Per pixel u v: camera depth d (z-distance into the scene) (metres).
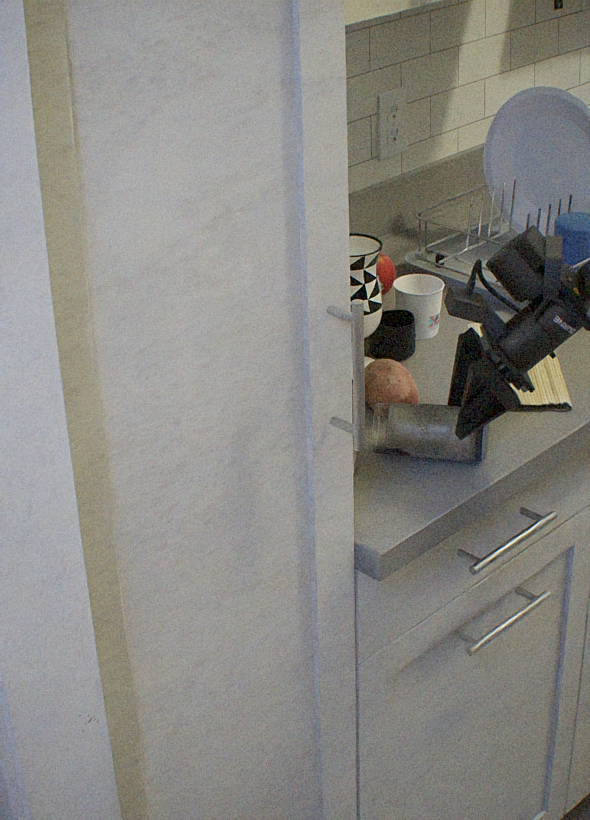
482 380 1.697
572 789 2.335
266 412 1.479
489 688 2.016
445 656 1.897
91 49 1.169
